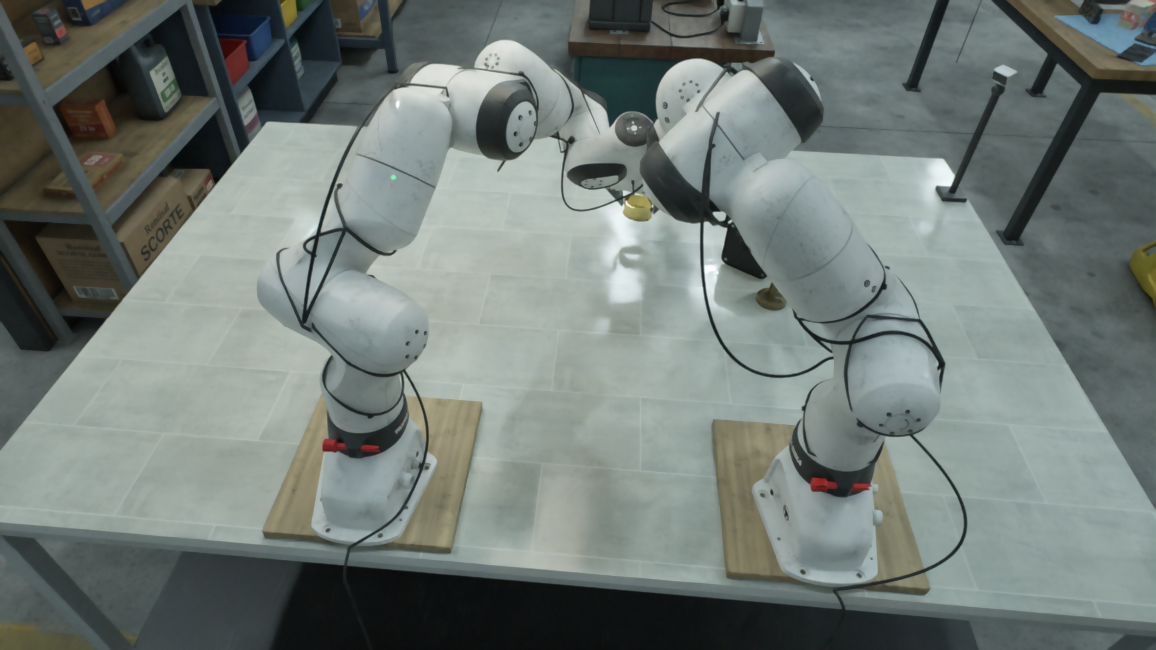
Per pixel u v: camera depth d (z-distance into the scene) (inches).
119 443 47.87
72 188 83.70
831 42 187.11
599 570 41.70
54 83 78.72
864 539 39.84
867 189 72.36
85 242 92.81
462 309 58.18
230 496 44.99
